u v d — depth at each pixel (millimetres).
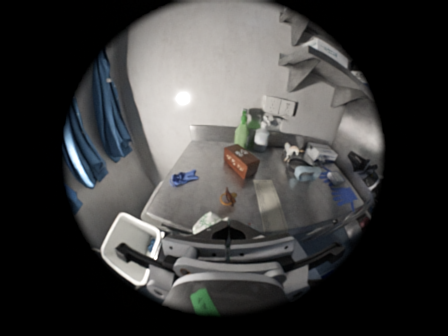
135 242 422
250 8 180
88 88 209
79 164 188
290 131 564
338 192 291
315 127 517
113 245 250
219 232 88
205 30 285
